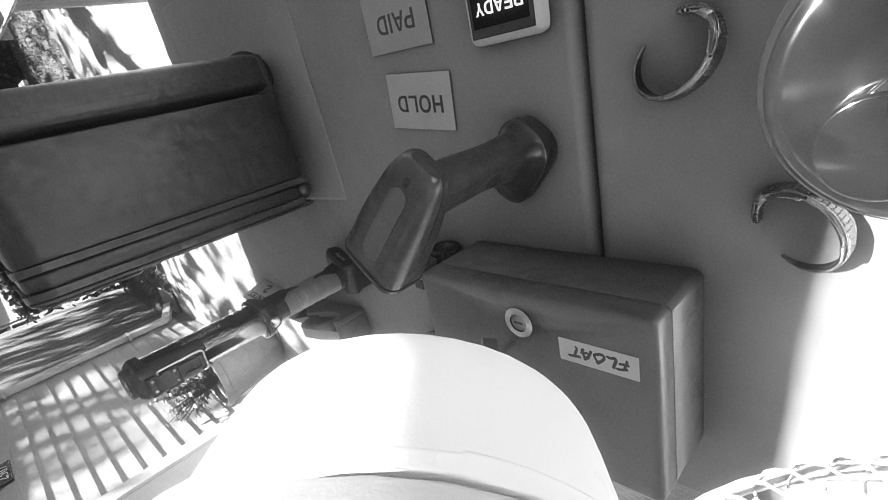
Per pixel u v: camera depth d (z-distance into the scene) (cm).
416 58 52.4
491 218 54.4
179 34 89.0
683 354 39.2
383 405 7.4
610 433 41.9
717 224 38.1
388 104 58.4
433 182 33.9
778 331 38.3
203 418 334.1
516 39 43.4
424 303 70.4
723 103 34.5
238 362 326.3
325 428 6.9
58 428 360.6
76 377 431.7
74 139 51.9
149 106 56.9
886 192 13.3
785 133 15.6
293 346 335.1
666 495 41.0
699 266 40.5
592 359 39.8
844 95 14.2
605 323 37.5
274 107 67.1
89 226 52.7
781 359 39.0
